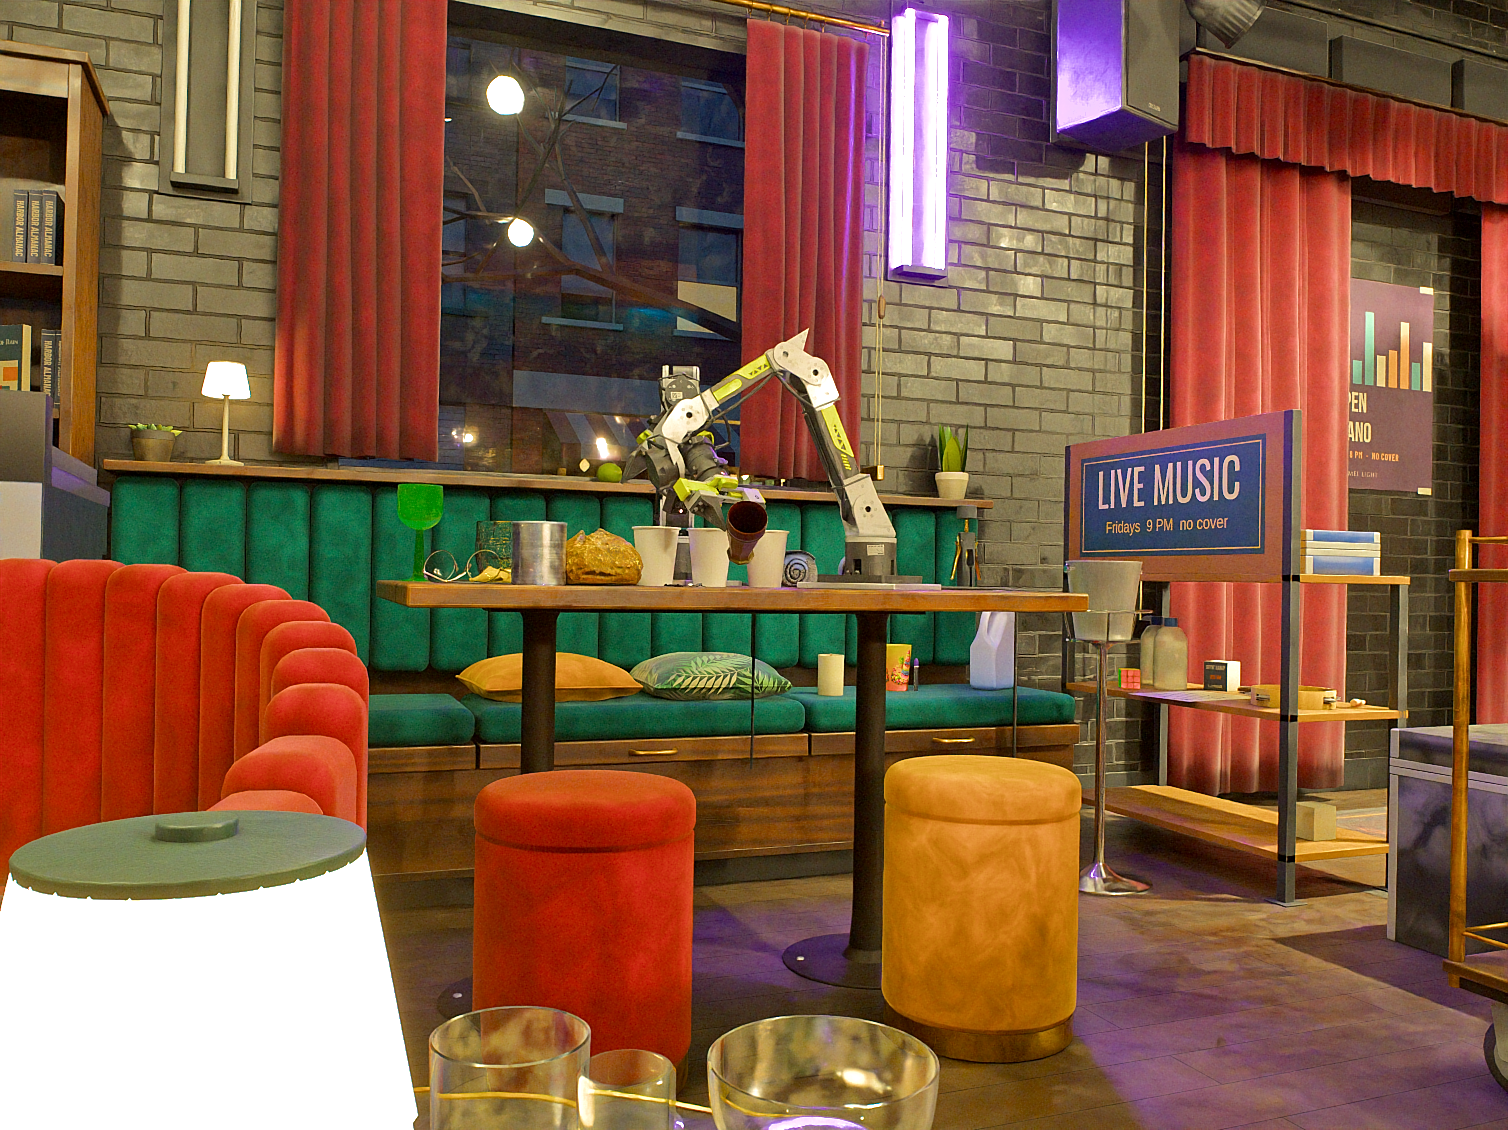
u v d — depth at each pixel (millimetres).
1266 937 2559
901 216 3734
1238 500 2993
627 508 3311
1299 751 4147
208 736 1196
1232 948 2477
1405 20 4556
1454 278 4651
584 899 1628
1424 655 4590
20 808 1224
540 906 1631
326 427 3032
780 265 3468
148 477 2887
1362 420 4464
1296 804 3041
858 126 3605
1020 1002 1864
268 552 2971
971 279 3841
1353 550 2956
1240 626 4042
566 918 1626
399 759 2585
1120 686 3475
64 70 2614
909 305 3758
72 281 2618
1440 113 4289
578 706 2752
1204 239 3977
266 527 2969
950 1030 1882
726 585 2385
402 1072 307
